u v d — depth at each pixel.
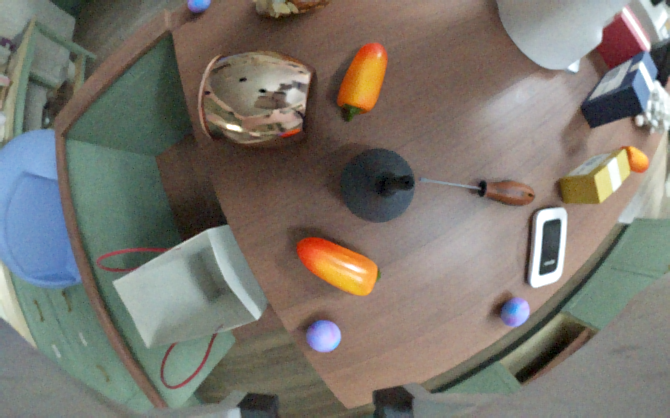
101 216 0.332
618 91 0.175
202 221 0.570
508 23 0.264
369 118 0.262
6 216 0.173
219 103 0.178
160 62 0.336
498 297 0.225
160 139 0.545
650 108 0.205
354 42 0.277
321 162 0.258
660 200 0.991
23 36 0.584
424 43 0.273
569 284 1.002
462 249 0.237
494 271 0.231
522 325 0.990
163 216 0.534
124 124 0.403
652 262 0.543
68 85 1.097
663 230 0.595
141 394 0.594
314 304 0.235
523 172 0.246
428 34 0.275
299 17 0.285
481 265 0.233
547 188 0.241
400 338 0.225
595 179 0.177
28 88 0.909
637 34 0.176
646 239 0.698
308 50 0.277
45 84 1.098
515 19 0.250
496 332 0.217
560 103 0.256
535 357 0.847
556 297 0.998
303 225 0.249
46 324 0.365
